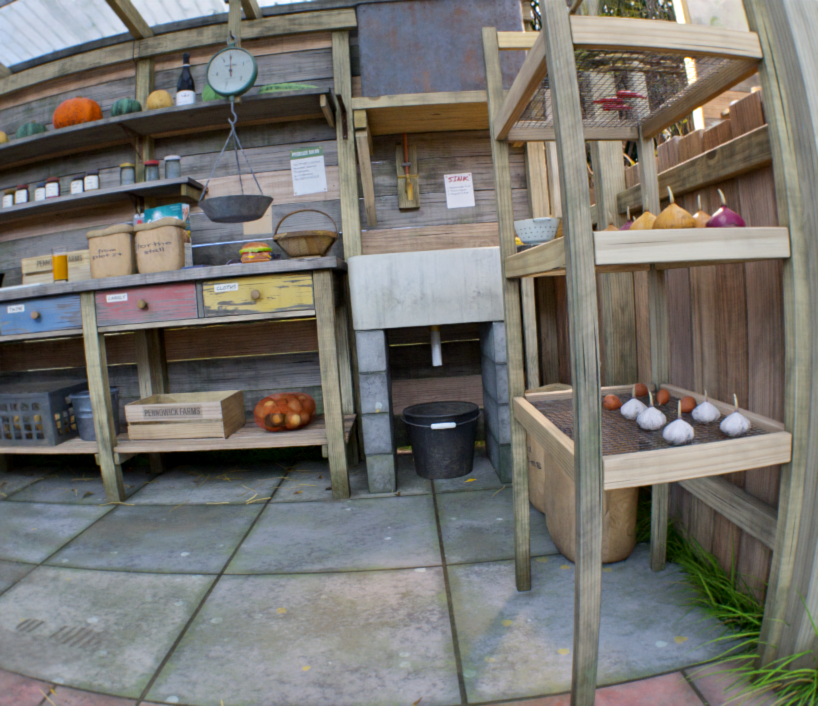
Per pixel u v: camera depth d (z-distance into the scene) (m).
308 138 2.617
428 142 2.630
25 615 1.187
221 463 2.690
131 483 2.402
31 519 1.899
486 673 1.025
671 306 1.430
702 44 0.738
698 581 1.147
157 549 1.686
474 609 1.280
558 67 0.734
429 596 1.362
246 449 2.712
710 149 1.142
